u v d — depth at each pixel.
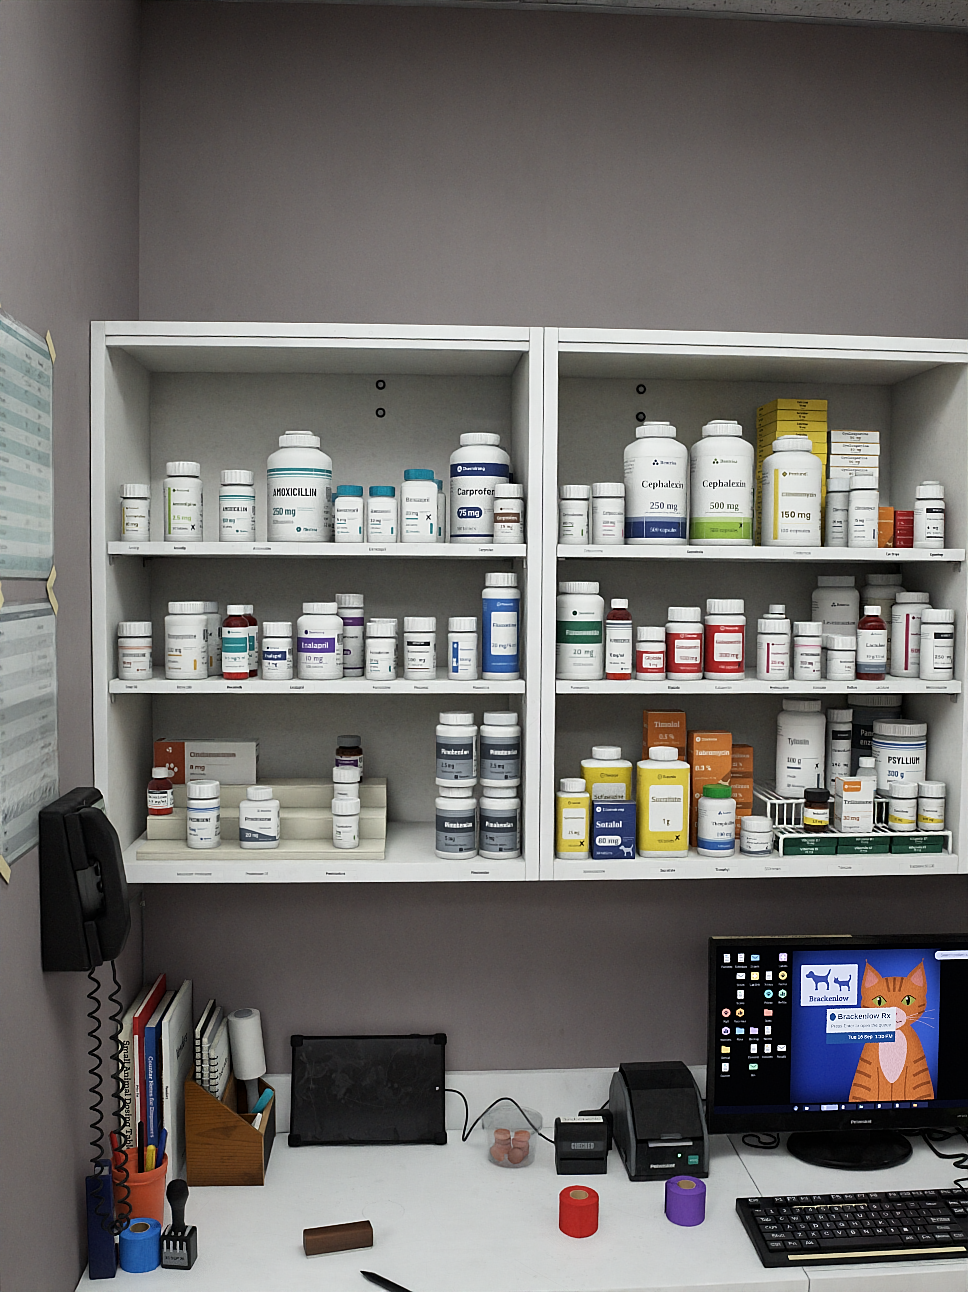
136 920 1.895
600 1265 1.580
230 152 1.889
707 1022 1.857
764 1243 1.607
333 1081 1.944
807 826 1.739
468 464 1.691
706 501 1.698
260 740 1.937
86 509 1.598
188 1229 1.565
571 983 2.002
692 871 1.696
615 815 1.696
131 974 1.858
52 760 1.442
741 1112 1.849
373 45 1.893
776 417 1.808
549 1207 1.733
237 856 1.676
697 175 1.938
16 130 1.284
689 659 1.696
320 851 1.683
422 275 1.919
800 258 1.956
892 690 1.706
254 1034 1.891
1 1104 1.249
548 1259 1.595
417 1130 1.926
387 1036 1.973
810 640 1.704
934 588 1.807
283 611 1.927
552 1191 1.780
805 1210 1.673
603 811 1.694
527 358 1.667
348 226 1.907
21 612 1.324
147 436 1.876
